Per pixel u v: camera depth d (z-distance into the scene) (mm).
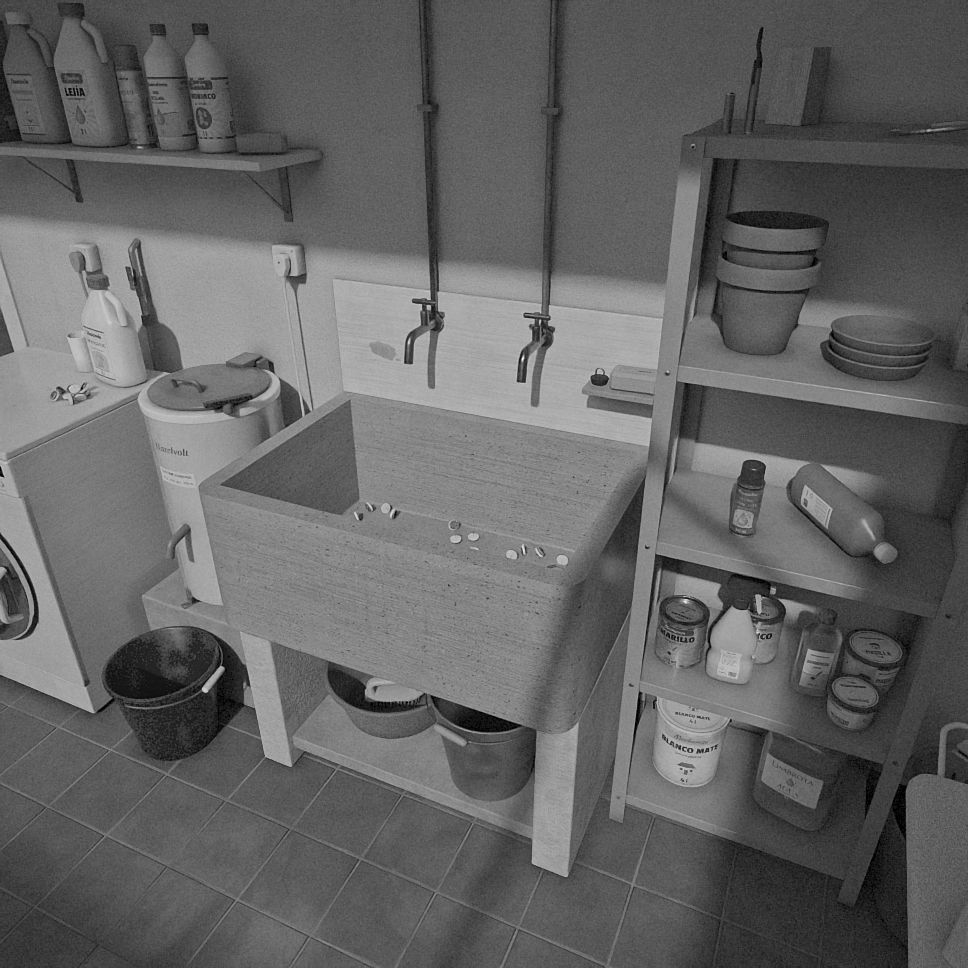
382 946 1671
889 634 1785
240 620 1779
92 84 1831
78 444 2008
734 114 1449
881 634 1700
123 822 1943
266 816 1957
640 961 1641
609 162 1578
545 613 1389
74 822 1943
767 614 1724
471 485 2034
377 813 1961
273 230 1991
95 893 1780
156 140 2017
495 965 1635
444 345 1919
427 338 1930
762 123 1357
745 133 1204
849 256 1475
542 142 1616
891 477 1626
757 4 1359
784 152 1144
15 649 2256
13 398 2111
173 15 1837
